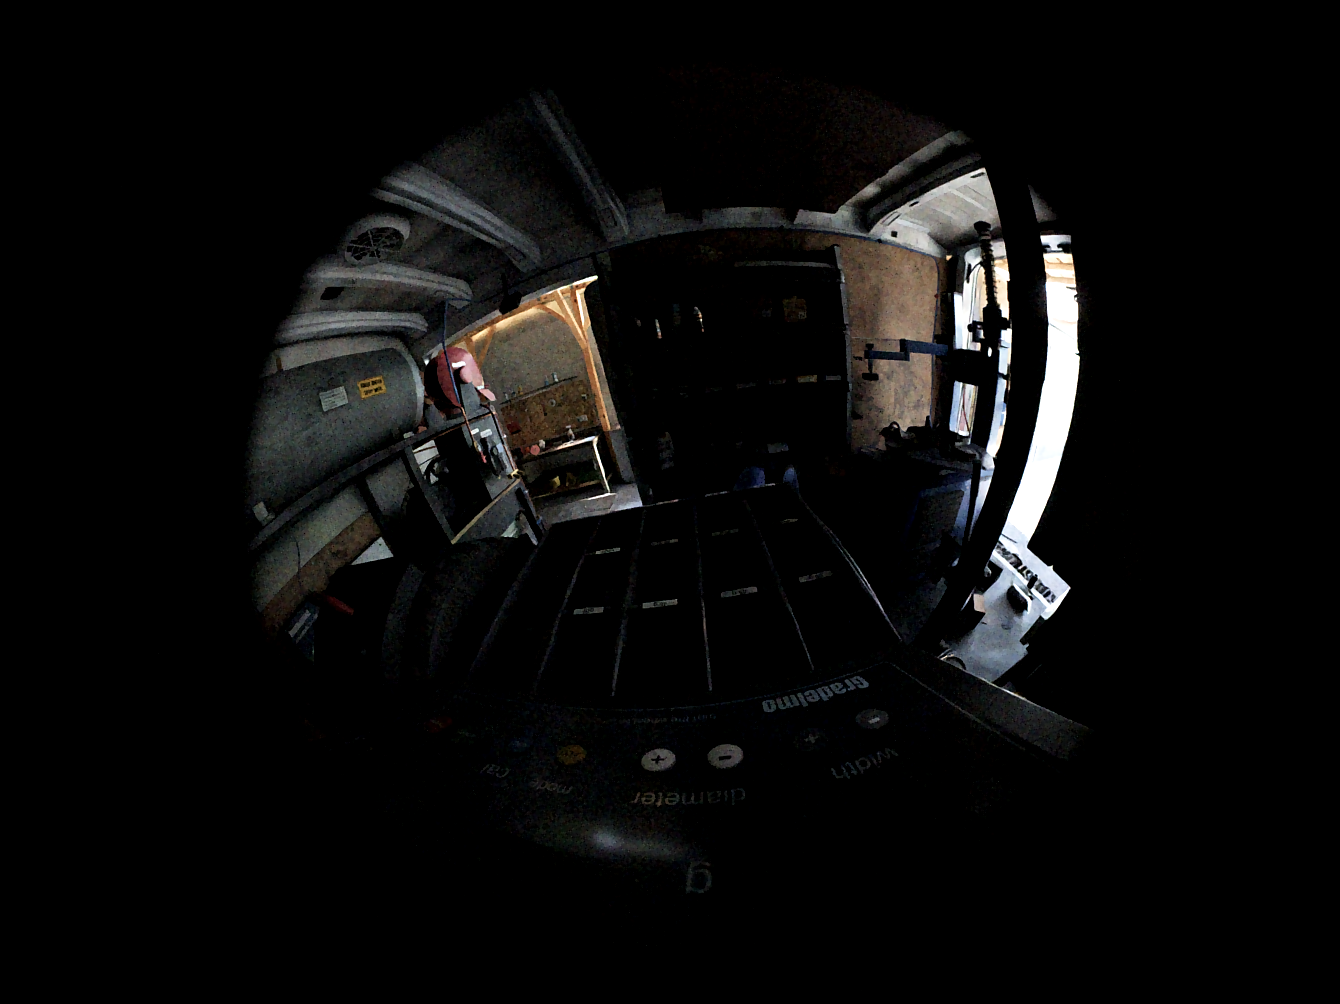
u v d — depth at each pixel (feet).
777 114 0.601
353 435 1.377
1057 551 0.253
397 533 3.074
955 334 2.998
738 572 1.352
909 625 3.222
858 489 5.199
